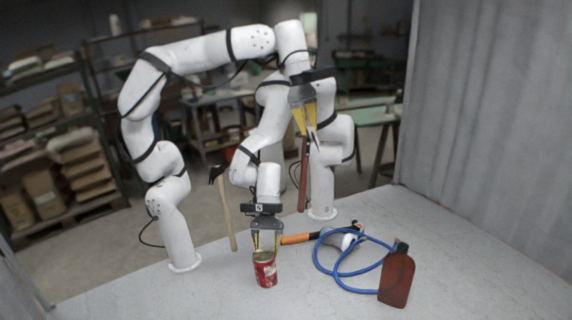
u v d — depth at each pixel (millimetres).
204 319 934
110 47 4247
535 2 695
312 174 1202
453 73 1059
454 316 922
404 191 1513
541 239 1058
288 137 3567
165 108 3327
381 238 1217
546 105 834
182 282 1058
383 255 1139
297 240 1184
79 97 2230
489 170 1138
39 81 1918
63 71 1986
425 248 1168
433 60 1093
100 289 1046
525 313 924
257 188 935
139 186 3396
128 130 759
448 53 1036
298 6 9338
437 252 1150
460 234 1238
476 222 1288
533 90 850
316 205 1286
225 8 4814
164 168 873
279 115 861
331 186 1235
